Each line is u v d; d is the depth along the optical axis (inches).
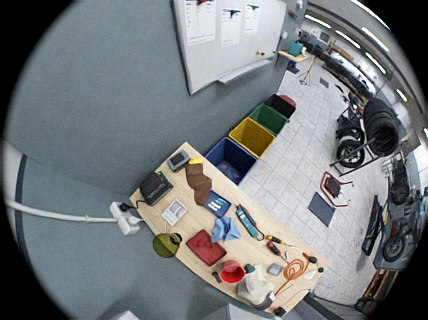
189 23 9.13
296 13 15.47
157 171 25.70
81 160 10.57
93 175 13.72
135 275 8.49
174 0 4.80
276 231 20.73
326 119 79.50
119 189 21.28
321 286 31.02
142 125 17.63
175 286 11.47
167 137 24.96
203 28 11.02
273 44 25.17
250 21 13.63
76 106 6.62
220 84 25.71
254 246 19.81
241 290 14.33
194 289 13.24
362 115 39.91
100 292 2.81
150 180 20.44
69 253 3.10
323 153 66.48
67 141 7.38
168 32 9.02
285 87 92.70
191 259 18.87
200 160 26.40
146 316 3.72
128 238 13.72
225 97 31.44
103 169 15.23
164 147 26.32
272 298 12.12
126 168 20.12
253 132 54.47
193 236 20.76
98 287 3.12
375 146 29.56
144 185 20.07
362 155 40.54
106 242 9.13
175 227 21.34
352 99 97.83
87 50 3.65
